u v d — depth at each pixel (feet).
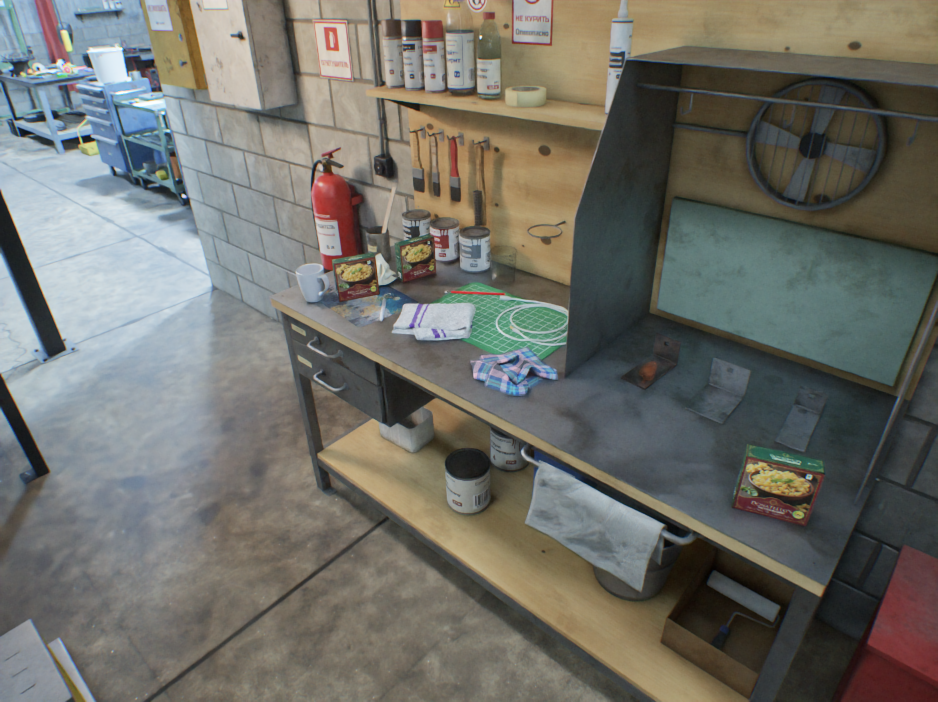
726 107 4.687
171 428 9.123
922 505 4.959
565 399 4.798
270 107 8.226
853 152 4.181
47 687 3.375
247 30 7.647
